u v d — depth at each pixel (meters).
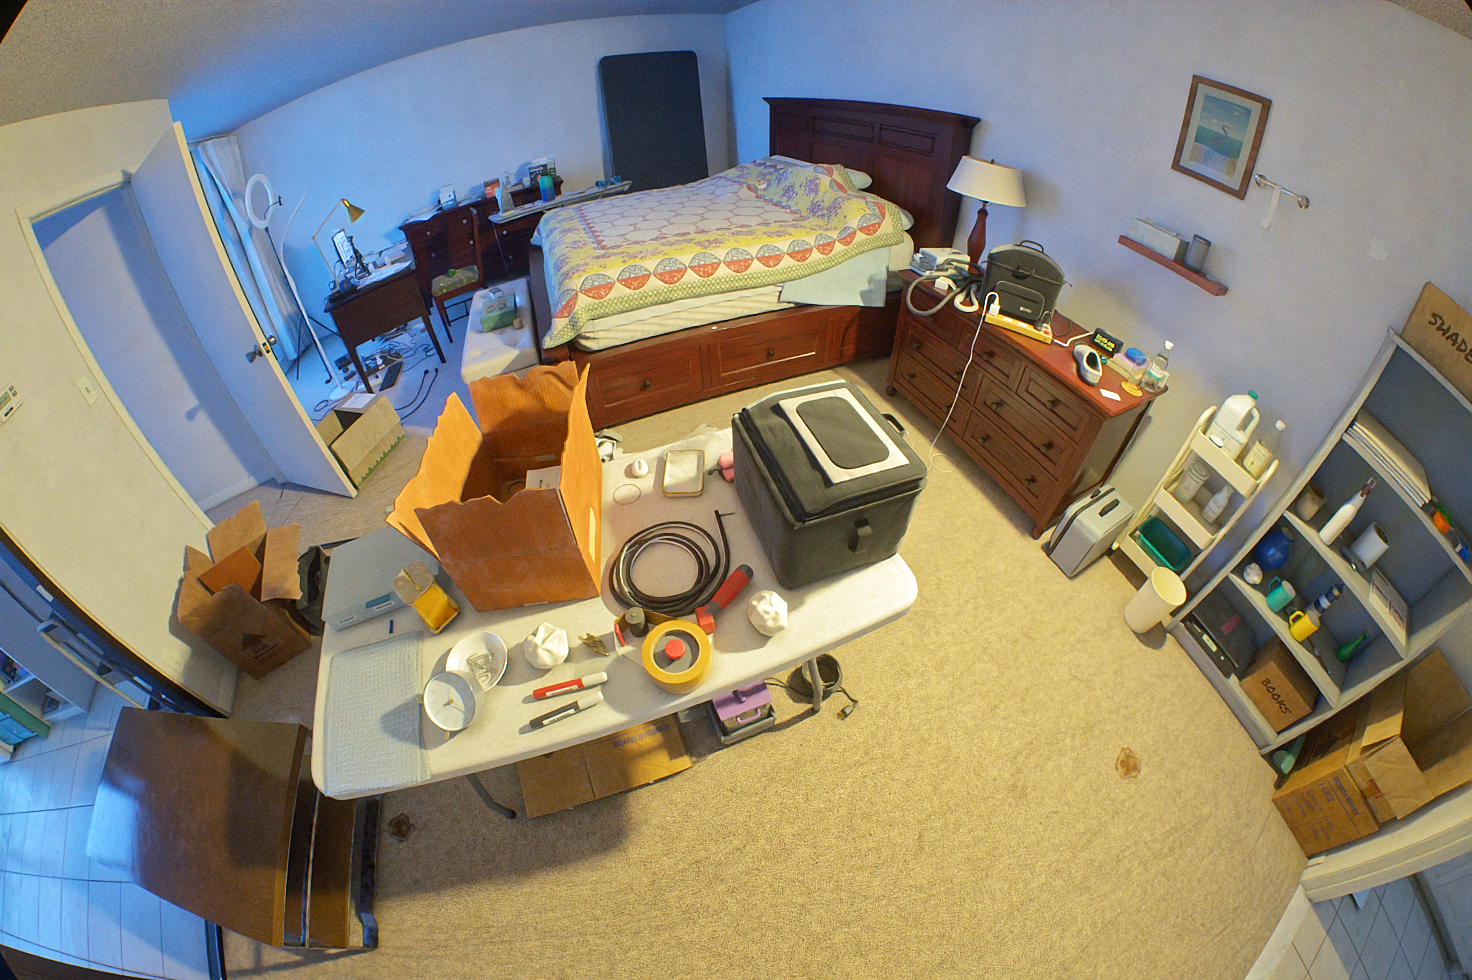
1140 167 1.243
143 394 1.379
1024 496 1.841
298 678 1.353
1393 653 0.576
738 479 0.972
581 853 1.084
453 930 0.868
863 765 1.271
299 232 2.997
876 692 1.433
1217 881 0.785
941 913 0.944
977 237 1.980
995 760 1.241
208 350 1.444
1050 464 1.660
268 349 1.398
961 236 2.316
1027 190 1.801
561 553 0.737
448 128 3.165
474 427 0.916
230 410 1.735
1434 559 0.500
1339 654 0.839
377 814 1.046
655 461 1.096
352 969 0.695
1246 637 1.264
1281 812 0.845
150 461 1.028
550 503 0.674
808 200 2.480
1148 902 0.823
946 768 1.242
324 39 1.341
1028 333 1.621
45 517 0.461
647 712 0.697
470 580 0.736
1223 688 1.227
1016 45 1.421
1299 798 0.782
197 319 1.298
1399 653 0.527
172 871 0.450
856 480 0.741
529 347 2.120
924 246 2.425
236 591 1.114
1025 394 1.678
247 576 1.306
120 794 0.507
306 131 2.442
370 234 3.431
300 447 1.844
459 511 0.649
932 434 2.334
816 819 1.166
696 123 3.911
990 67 1.610
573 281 1.865
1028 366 1.616
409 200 3.432
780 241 2.131
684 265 1.992
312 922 0.673
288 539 1.478
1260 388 1.116
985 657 1.492
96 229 0.733
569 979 0.825
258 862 0.578
